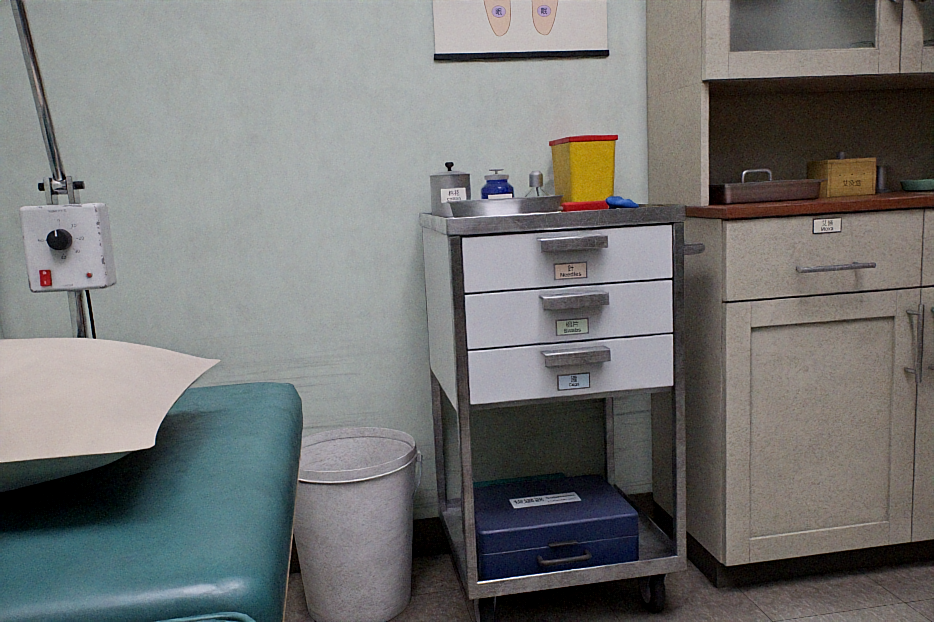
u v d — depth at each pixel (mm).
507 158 1933
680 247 1543
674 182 1848
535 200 1522
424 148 1895
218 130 1810
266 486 706
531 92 1919
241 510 641
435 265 1685
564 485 1824
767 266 1654
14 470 605
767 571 1831
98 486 711
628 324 1550
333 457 1913
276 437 847
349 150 1866
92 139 1767
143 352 795
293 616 1782
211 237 1841
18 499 689
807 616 1682
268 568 572
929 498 1806
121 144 1779
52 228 1284
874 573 1846
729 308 1653
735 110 1999
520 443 2046
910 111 2081
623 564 1623
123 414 647
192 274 1846
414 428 1992
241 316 1879
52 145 1271
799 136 2038
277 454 796
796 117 2029
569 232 1503
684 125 1775
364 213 1893
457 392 1510
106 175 1783
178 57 1773
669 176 1872
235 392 1031
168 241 1826
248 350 1893
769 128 2021
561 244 1468
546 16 1894
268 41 1800
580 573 1609
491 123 1914
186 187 1816
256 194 1844
